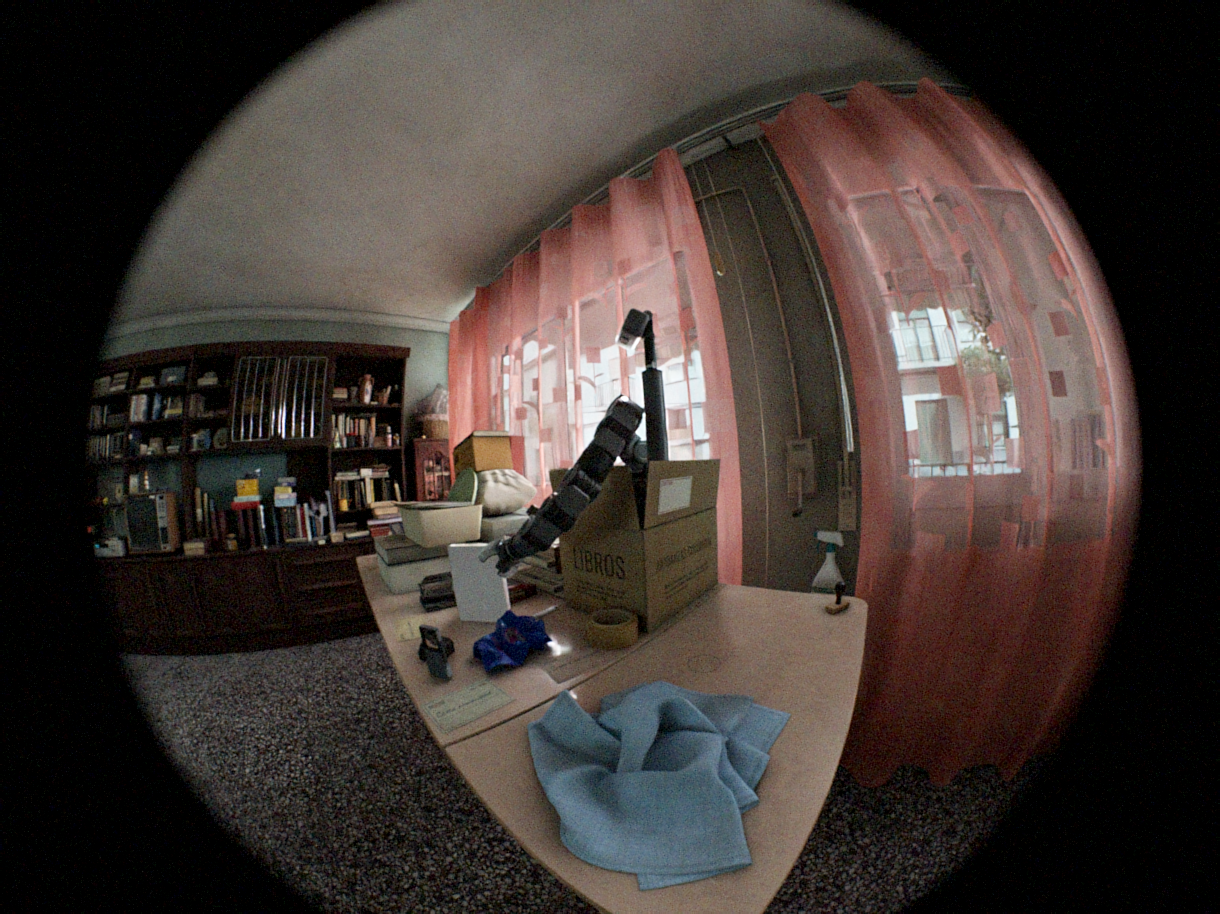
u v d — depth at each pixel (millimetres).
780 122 625
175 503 759
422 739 925
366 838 331
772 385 988
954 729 364
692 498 754
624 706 300
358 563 1132
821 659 424
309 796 369
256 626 1110
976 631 426
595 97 699
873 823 330
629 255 1104
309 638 1432
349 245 1245
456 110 633
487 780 241
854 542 823
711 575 840
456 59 363
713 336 932
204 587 829
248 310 1234
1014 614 302
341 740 744
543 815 200
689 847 152
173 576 611
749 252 970
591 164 1123
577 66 523
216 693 503
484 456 1217
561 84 611
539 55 442
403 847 363
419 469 2376
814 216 667
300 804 306
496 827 560
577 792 229
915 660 498
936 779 312
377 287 1802
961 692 405
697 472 757
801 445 895
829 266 663
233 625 961
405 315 2345
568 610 768
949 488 615
